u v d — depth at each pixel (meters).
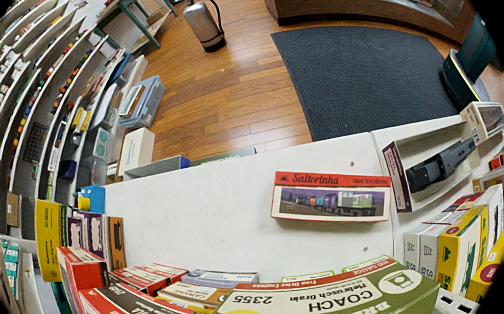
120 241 0.233
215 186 0.219
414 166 0.122
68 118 0.688
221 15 1.287
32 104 0.343
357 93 0.615
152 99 1.011
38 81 0.380
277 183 0.167
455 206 0.072
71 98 0.793
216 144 0.767
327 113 0.637
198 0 1.933
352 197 0.137
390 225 0.132
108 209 0.286
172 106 0.967
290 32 0.875
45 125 0.555
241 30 1.045
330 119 0.626
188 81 1.000
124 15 1.234
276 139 0.683
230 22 1.156
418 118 0.464
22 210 0.284
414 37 0.536
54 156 0.539
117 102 1.035
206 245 0.197
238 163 0.219
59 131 0.602
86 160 0.963
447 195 0.096
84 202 0.246
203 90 0.917
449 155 0.077
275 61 0.824
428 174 0.095
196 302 0.100
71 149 0.816
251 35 0.981
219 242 0.194
